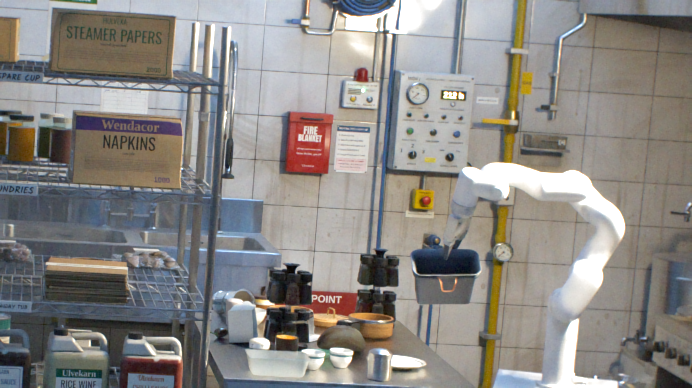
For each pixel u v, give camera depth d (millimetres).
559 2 8221
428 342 8262
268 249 7683
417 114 8106
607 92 8309
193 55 6177
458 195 5578
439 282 5644
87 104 8083
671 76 8327
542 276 8415
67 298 5303
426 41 8189
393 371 5535
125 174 5326
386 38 8169
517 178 5640
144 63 5303
